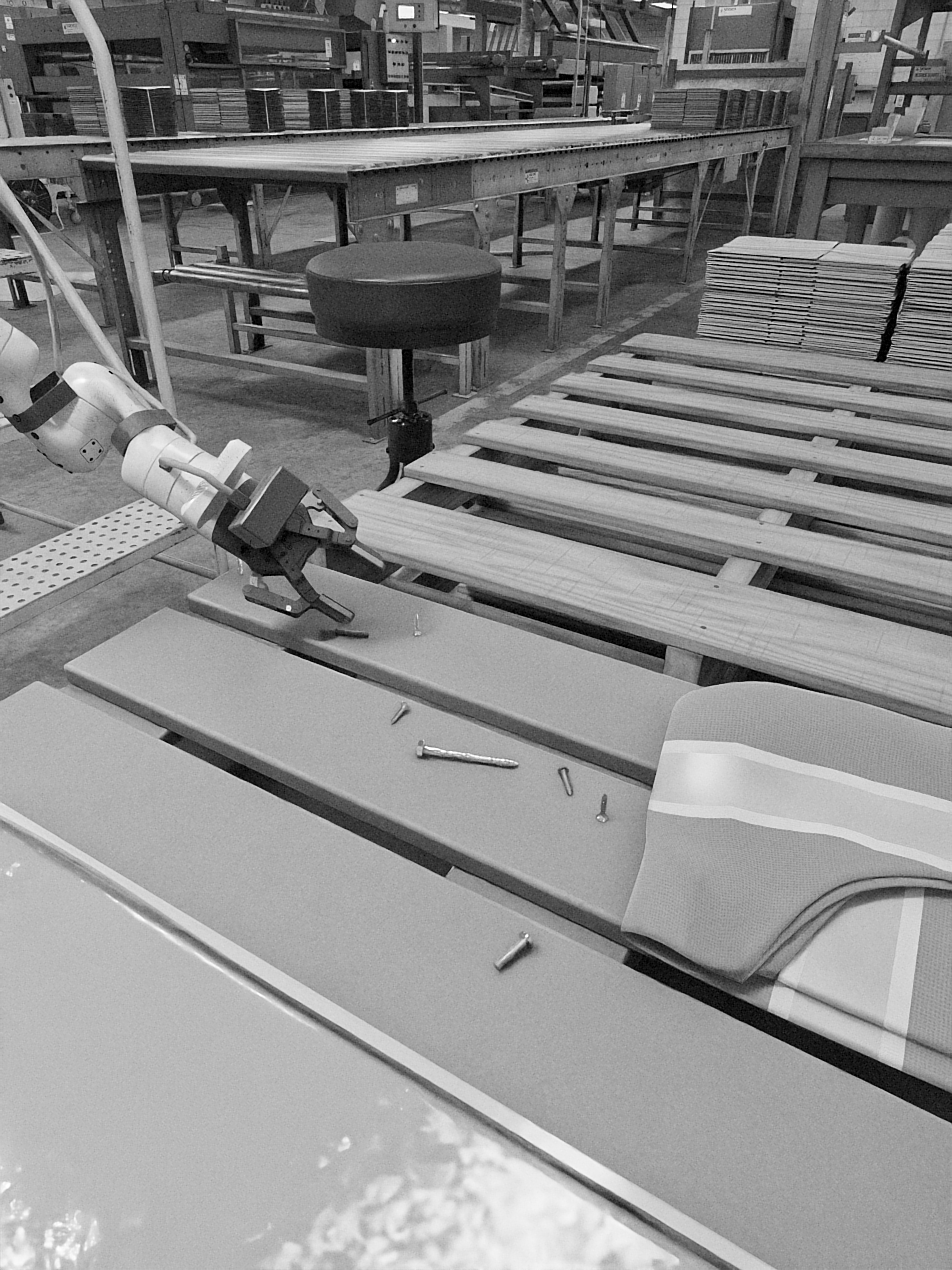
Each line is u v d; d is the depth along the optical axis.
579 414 1.422
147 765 0.671
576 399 1.608
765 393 1.546
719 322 2.101
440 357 3.373
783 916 0.521
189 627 0.847
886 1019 0.476
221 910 0.550
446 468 1.213
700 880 0.530
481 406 3.285
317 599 0.810
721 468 1.212
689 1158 0.421
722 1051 0.468
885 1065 0.477
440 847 0.607
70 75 9.803
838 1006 0.484
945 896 0.546
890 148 2.747
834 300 1.947
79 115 4.638
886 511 1.084
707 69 7.230
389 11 10.961
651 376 1.644
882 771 0.617
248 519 0.711
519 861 0.585
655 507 1.095
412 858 0.772
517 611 1.669
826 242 2.131
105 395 0.781
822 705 0.657
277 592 0.907
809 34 13.598
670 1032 0.478
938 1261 0.383
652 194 10.717
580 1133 0.431
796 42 13.733
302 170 2.572
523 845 0.598
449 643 0.821
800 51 13.761
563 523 1.372
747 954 0.500
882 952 0.511
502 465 1.223
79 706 0.736
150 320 1.670
